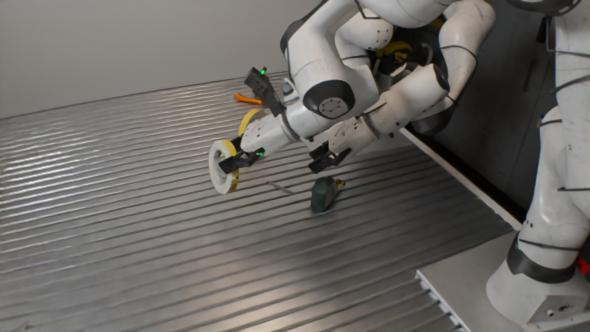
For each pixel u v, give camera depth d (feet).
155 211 3.324
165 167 3.820
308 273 2.872
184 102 4.885
